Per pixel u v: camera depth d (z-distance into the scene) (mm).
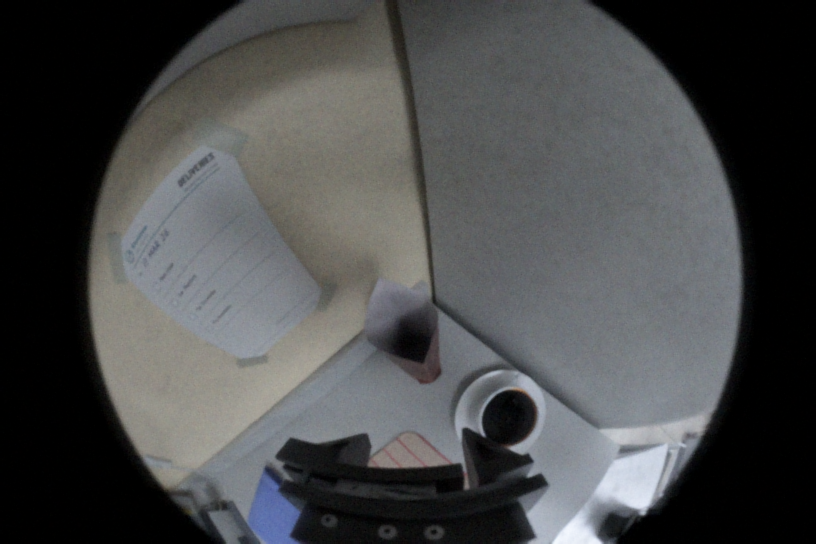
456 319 398
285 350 197
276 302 158
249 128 64
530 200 120
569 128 60
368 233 208
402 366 181
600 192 70
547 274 149
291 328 188
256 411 191
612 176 56
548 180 97
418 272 337
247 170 82
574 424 184
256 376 172
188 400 77
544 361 229
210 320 101
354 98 102
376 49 73
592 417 179
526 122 79
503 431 189
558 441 175
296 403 240
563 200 97
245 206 94
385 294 203
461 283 287
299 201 130
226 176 70
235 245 101
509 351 300
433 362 190
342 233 182
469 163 139
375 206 193
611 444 116
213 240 83
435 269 324
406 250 277
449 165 156
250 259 118
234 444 148
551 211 111
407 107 138
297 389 241
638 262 65
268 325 161
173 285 60
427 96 110
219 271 97
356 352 295
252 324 143
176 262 59
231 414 146
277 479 149
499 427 194
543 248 137
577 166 73
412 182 209
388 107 127
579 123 52
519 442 167
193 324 84
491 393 234
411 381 302
